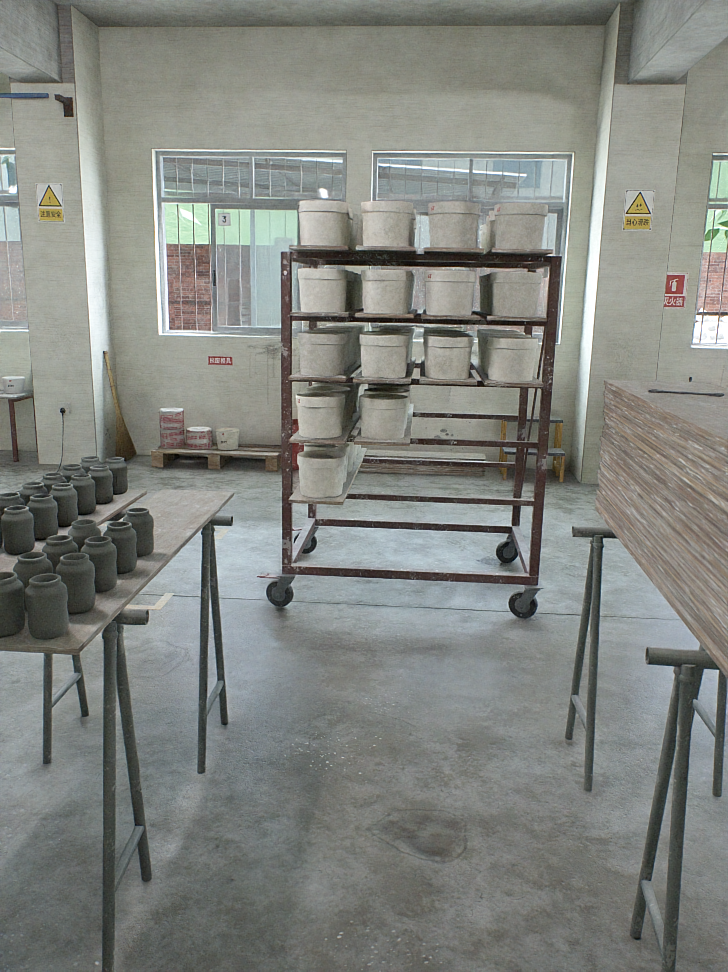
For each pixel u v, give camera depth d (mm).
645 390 2109
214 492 2487
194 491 2494
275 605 3553
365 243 3056
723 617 1380
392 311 3088
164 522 2156
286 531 3455
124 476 2432
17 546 1858
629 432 2069
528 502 3352
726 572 1364
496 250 2963
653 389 2084
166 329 6592
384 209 2969
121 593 1648
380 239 3006
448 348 3093
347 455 3510
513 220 2971
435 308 3068
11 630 1428
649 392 2066
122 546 1736
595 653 2249
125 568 1751
